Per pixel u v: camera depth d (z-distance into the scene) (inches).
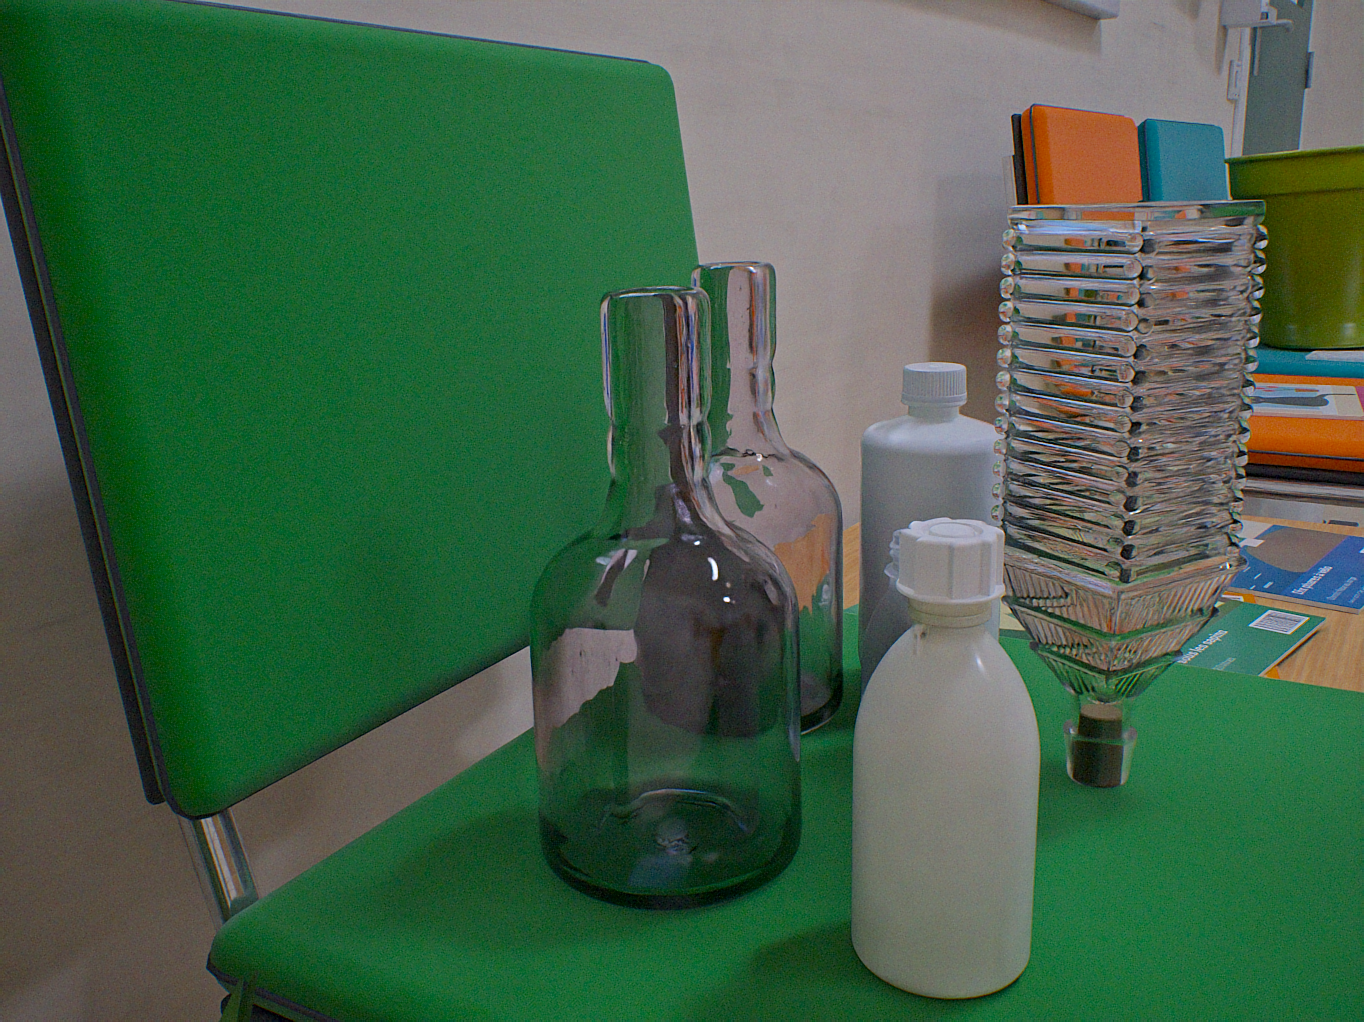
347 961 17.37
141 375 17.17
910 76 51.85
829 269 47.65
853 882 16.82
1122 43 78.22
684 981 16.67
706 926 17.89
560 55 26.05
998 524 24.17
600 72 27.10
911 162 52.96
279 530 19.13
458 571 22.61
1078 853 19.54
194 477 17.85
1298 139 142.69
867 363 51.57
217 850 19.03
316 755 19.82
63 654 23.08
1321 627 36.22
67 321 16.70
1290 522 47.04
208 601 17.99
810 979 16.64
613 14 34.65
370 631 20.70
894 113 50.95
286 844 28.16
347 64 20.66
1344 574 40.25
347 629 20.26
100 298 16.74
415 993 16.67
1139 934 17.42
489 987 16.66
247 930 18.22
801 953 17.21
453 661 22.42
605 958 17.22
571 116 26.08
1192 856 19.36
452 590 22.45
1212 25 99.58
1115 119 61.58
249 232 18.83
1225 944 17.14
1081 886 18.63
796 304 45.72
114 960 24.75
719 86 39.64
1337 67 160.08
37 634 22.61
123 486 17.09
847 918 17.99
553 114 25.54
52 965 23.63
